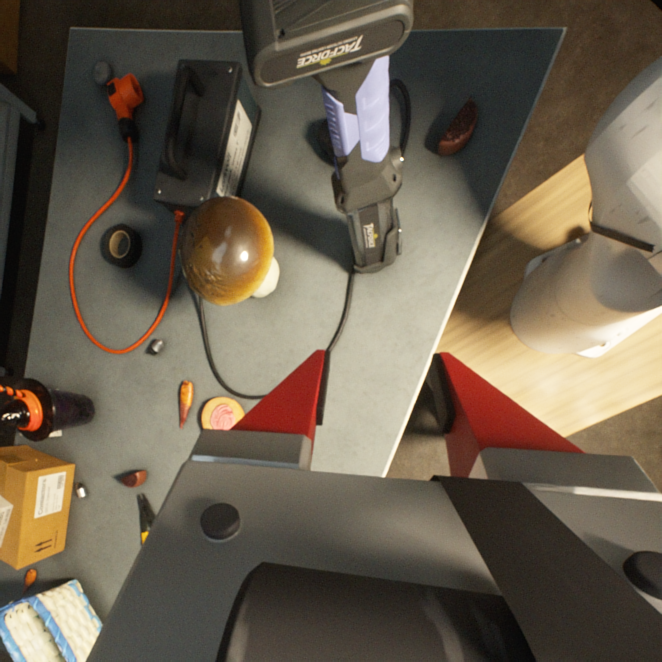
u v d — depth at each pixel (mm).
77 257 711
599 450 1067
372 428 548
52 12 1573
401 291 513
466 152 469
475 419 86
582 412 611
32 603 684
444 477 59
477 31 454
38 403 616
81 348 733
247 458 78
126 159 648
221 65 487
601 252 377
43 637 785
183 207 546
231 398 626
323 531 55
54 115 1630
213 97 495
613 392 594
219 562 53
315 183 539
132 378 696
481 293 644
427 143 483
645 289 397
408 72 483
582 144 1012
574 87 1007
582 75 999
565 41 1004
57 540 785
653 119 284
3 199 1605
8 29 1611
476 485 56
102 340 712
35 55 1629
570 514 53
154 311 662
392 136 497
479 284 643
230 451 80
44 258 741
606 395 598
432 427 1220
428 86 477
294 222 556
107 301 697
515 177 1069
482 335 650
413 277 506
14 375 1907
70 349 743
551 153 1036
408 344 517
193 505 61
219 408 615
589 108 1000
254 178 570
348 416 559
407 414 530
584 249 415
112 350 699
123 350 689
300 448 78
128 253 646
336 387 561
